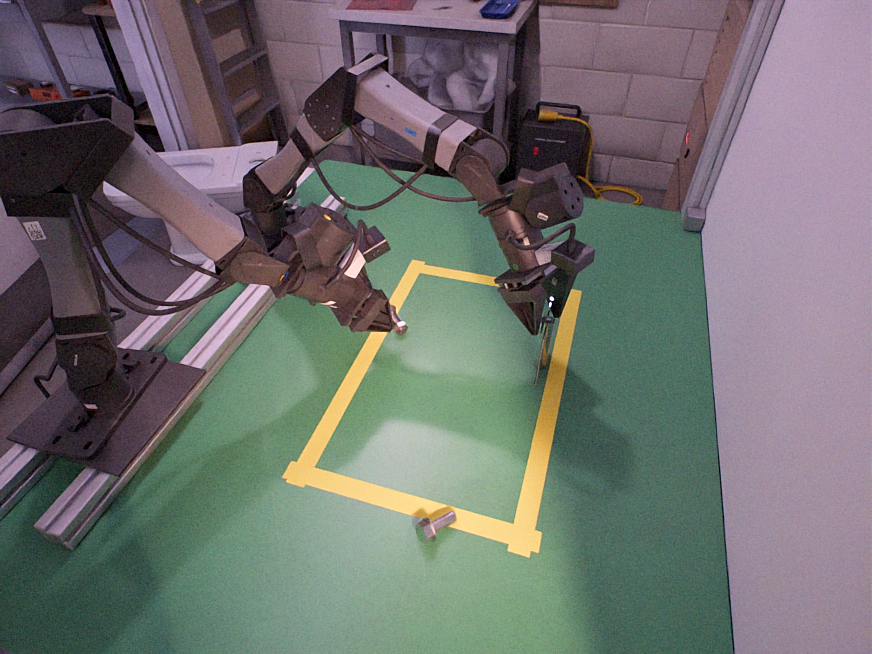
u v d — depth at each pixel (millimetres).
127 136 544
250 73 3036
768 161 812
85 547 673
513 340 933
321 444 781
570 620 605
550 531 681
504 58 2195
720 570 644
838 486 451
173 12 2438
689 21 2311
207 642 593
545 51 2566
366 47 2827
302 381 870
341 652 585
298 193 1250
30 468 726
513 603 619
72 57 3472
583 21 2439
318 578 642
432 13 2190
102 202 2790
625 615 608
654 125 2625
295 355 912
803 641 455
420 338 939
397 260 1107
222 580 642
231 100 2804
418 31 2233
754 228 812
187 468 754
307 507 709
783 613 496
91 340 678
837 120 601
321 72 3002
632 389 849
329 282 760
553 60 2580
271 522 695
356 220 1221
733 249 899
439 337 940
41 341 2000
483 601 621
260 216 1045
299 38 2909
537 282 768
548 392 847
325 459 762
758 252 772
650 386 853
